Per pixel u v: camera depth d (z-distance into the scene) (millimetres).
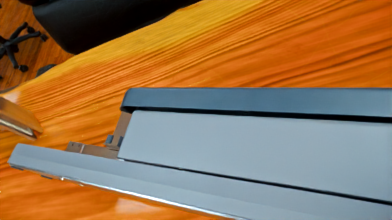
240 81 303
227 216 183
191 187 201
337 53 271
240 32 337
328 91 192
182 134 230
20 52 2289
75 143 290
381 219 148
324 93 192
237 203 181
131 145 247
